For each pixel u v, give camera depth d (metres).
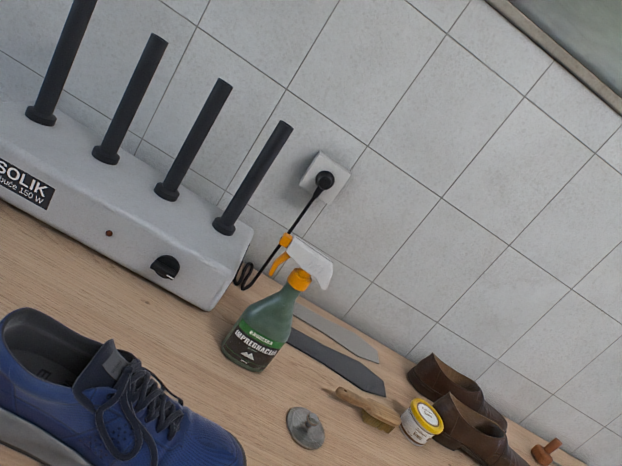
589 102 0.764
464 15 0.714
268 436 0.532
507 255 0.886
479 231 0.866
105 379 0.354
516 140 0.793
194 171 0.830
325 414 0.635
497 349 0.981
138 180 0.694
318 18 0.720
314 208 0.855
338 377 0.740
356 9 0.714
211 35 0.734
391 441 0.677
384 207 0.851
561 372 1.002
